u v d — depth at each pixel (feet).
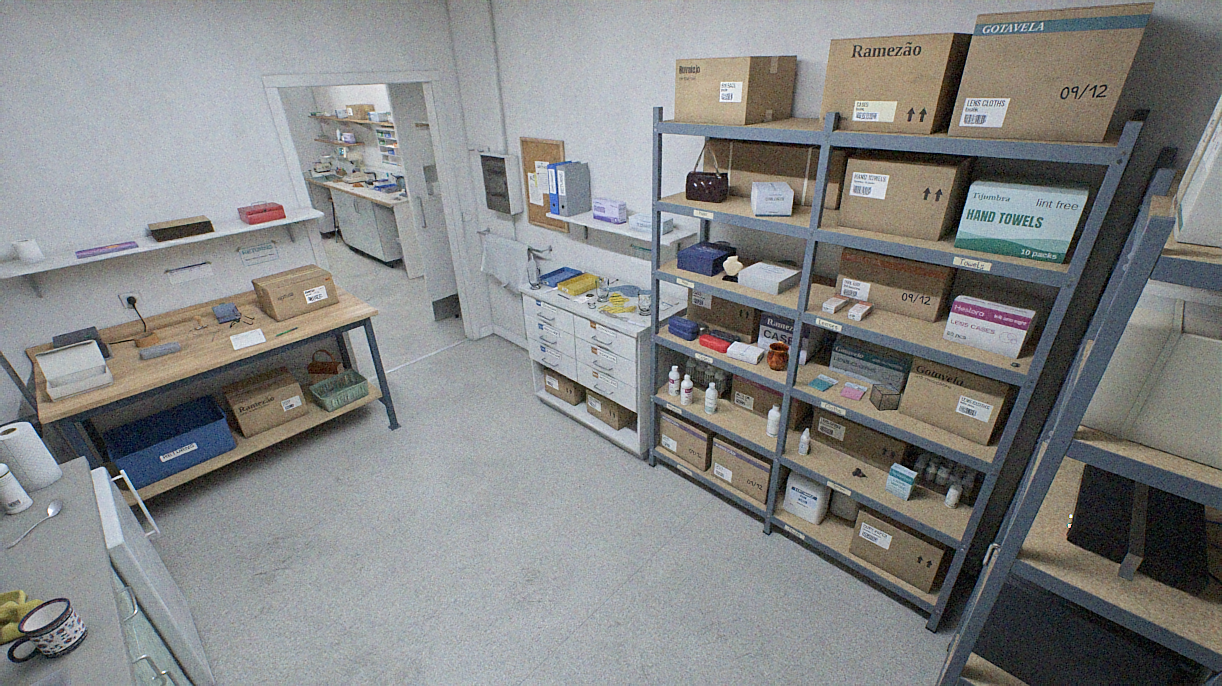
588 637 7.296
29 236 8.437
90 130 8.572
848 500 8.284
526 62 10.903
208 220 9.462
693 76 7.001
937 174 5.565
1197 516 4.216
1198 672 4.025
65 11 8.007
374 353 10.842
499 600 7.844
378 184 21.488
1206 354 3.131
